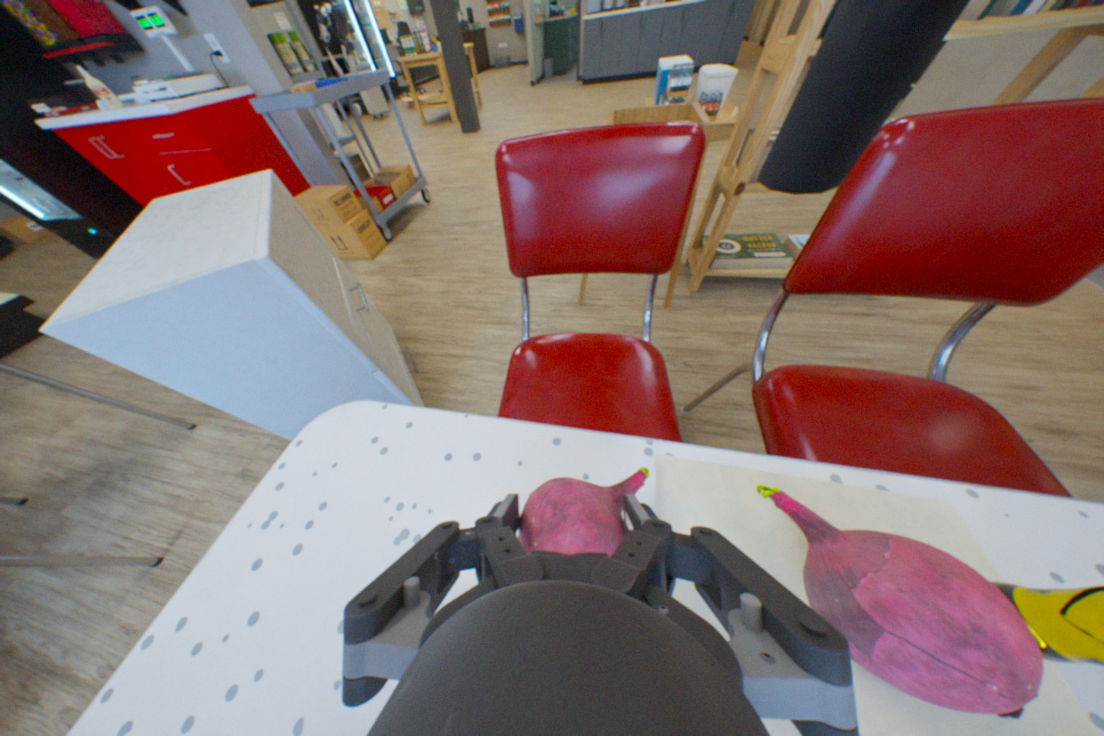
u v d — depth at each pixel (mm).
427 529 214
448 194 2694
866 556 137
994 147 360
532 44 5800
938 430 465
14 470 1198
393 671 73
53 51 1695
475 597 82
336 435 275
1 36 1678
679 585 179
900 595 122
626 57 5269
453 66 3604
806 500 201
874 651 124
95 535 988
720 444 965
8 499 1061
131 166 1848
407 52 4160
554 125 3932
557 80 6499
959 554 175
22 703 733
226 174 1759
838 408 506
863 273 481
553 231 577
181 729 162
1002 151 360
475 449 251
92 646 793
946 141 366
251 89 1806
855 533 150
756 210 1920
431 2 3202
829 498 200
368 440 268
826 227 459
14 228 2958
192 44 1681
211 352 572
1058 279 425
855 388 528
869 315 1250
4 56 1692
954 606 113
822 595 144
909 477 204
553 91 5645
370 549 210
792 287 528
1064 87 1375
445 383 1254
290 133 1987
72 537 992
